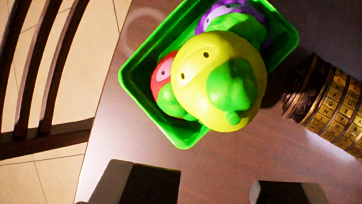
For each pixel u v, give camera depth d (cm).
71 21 46.4
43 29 41.9
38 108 125.3
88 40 114.1
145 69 23.6
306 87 18.1
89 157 29.6
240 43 15.6
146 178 5.5
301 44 22.7
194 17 22.1
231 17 18.4
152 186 5.3
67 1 115.8
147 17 26.4
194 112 15.9
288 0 22.6
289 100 19.4
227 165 25.5
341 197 22.6
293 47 18.3
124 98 27.8
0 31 130.3
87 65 115.1
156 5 26.0
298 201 5.2
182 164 26.7
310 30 22.3
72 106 119.1
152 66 23.4
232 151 25.2
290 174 23.9
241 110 14.1
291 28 18.4
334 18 21.6
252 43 18.4
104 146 28.9
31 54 42.2
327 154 22.8
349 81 18.2
